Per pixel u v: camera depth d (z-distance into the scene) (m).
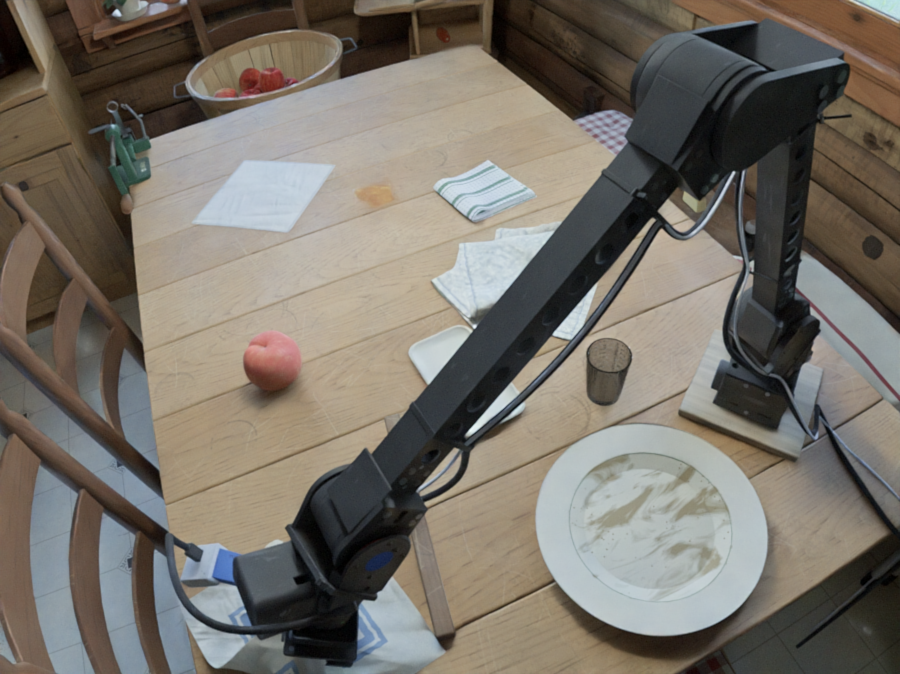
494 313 0.432
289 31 1.849
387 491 0.438
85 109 2.052
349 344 0.953
